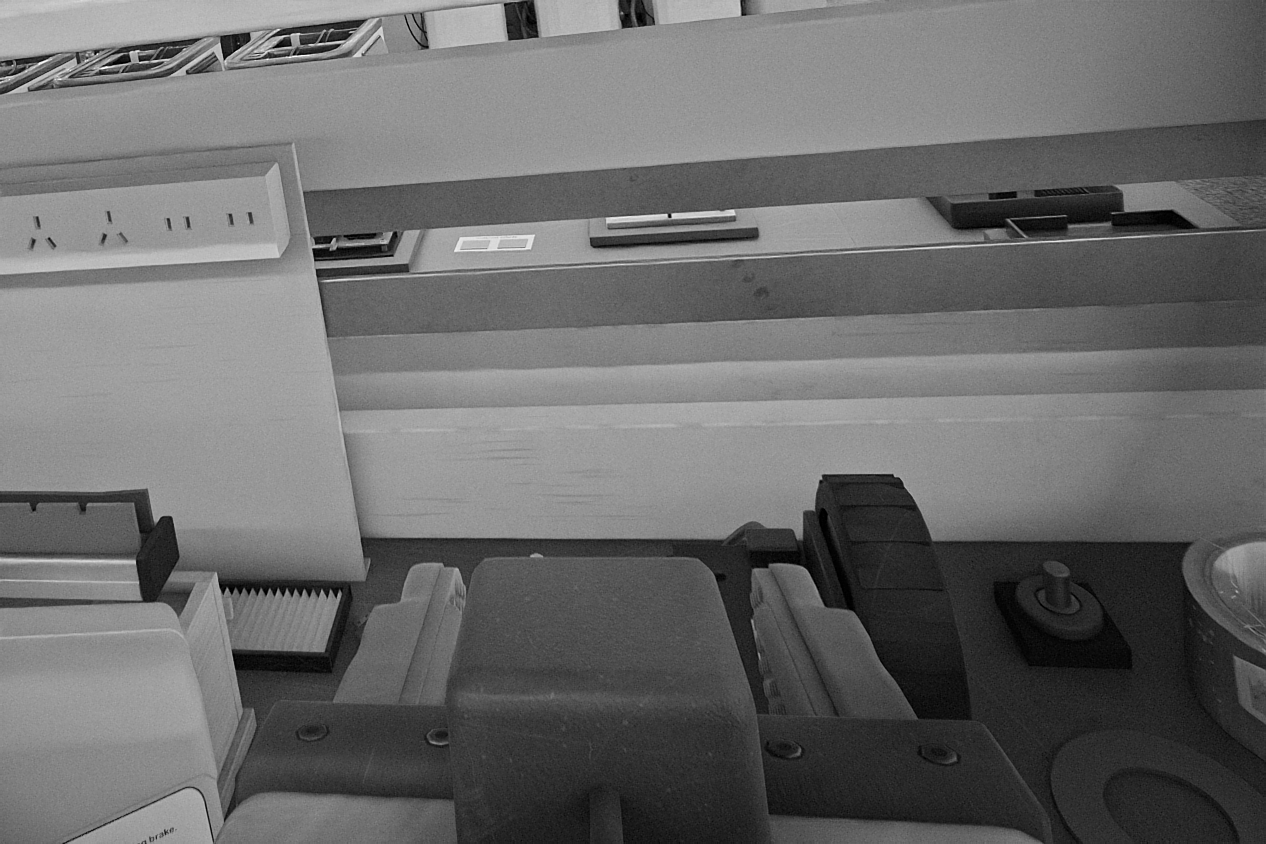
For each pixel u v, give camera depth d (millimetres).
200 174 647
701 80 694
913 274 592
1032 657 552
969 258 584
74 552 550
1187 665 531
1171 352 662
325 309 675
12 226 668
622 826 105
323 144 760
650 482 655
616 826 100
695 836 103
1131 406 595
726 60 689
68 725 352
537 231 1175
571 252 1105
